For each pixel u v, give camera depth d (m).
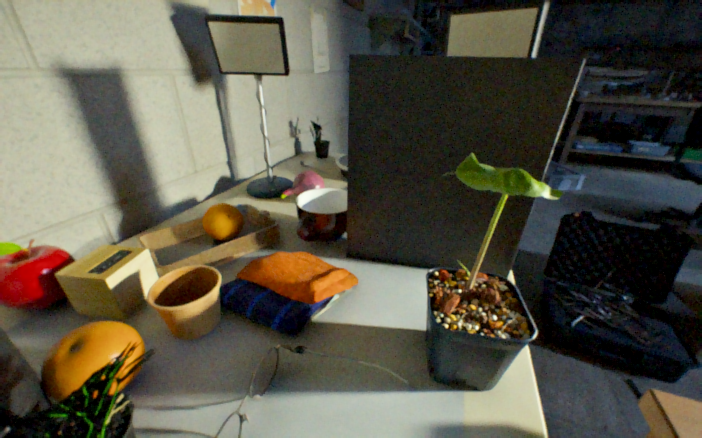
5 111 0.358
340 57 1.247
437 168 0.379
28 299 0.329
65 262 0.355
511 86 0.321
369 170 0.398
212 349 0.316
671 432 0.210
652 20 4.434
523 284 1.582
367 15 1.458
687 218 2.114
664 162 3.892
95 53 0.433
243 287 0.374
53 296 0.346
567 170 3.037
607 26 4.627
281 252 0.433
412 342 0.330
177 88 0.566
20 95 0.368
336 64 1.222
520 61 0.309
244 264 0.451
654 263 1.255
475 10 0.435
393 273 0.440
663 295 1.264
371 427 0.251
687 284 1.402
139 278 0.366
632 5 4.437
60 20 0.390
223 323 0.348
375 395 0.275
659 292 1.273
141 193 0.539
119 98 0.474
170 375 0.288
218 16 0.512
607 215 2.383
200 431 0.245
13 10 0.350
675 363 1.047
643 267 1.282
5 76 0.354
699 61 4.439
